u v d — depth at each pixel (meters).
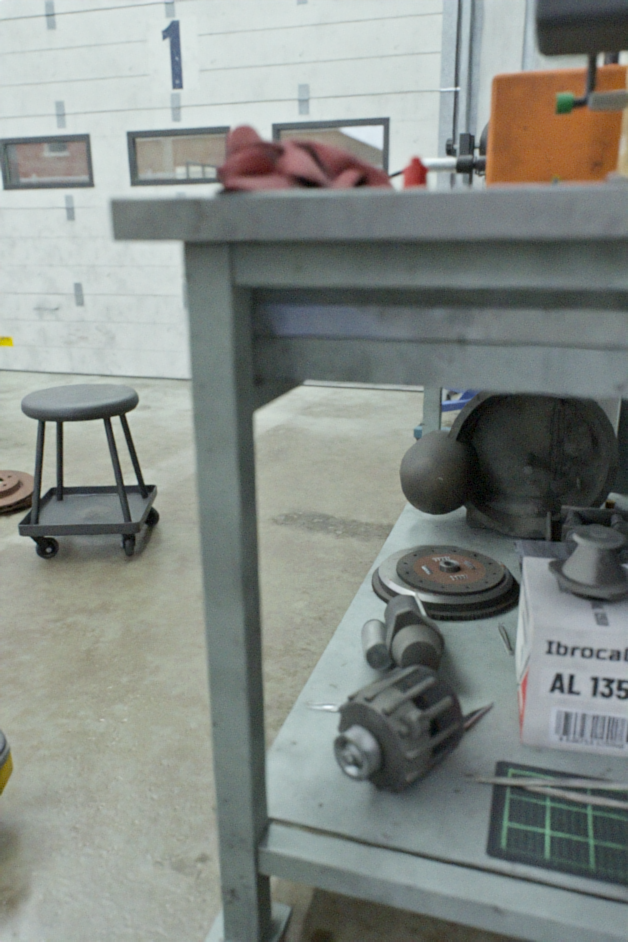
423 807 0.963
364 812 0.956
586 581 1.071
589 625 1.023
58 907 1.021
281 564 2.067
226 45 4.010
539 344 0.705
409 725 0.939
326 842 0.917
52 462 3.015
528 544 1.432
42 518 2.175
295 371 0.784
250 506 0.802
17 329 4.916
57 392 2.103
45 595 1.904
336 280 0.681
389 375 0.756
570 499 1.790
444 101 3.775
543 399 1.769
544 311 0.689
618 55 0.980
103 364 4.802
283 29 3.903
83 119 4.366
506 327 0.703
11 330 4.932
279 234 0.640
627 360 0.686
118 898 1.033
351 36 3.817
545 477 1.823
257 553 0.834
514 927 0.832
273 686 1.512
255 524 0.820
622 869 0.863
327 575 1.998
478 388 0.733
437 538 1.804
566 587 1.079
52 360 4.906
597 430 1.703
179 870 1.078
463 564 1.554
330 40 3.852
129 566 2.065
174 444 3.253
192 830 1.150
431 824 0.935
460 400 3.337
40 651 1.648
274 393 0.874
